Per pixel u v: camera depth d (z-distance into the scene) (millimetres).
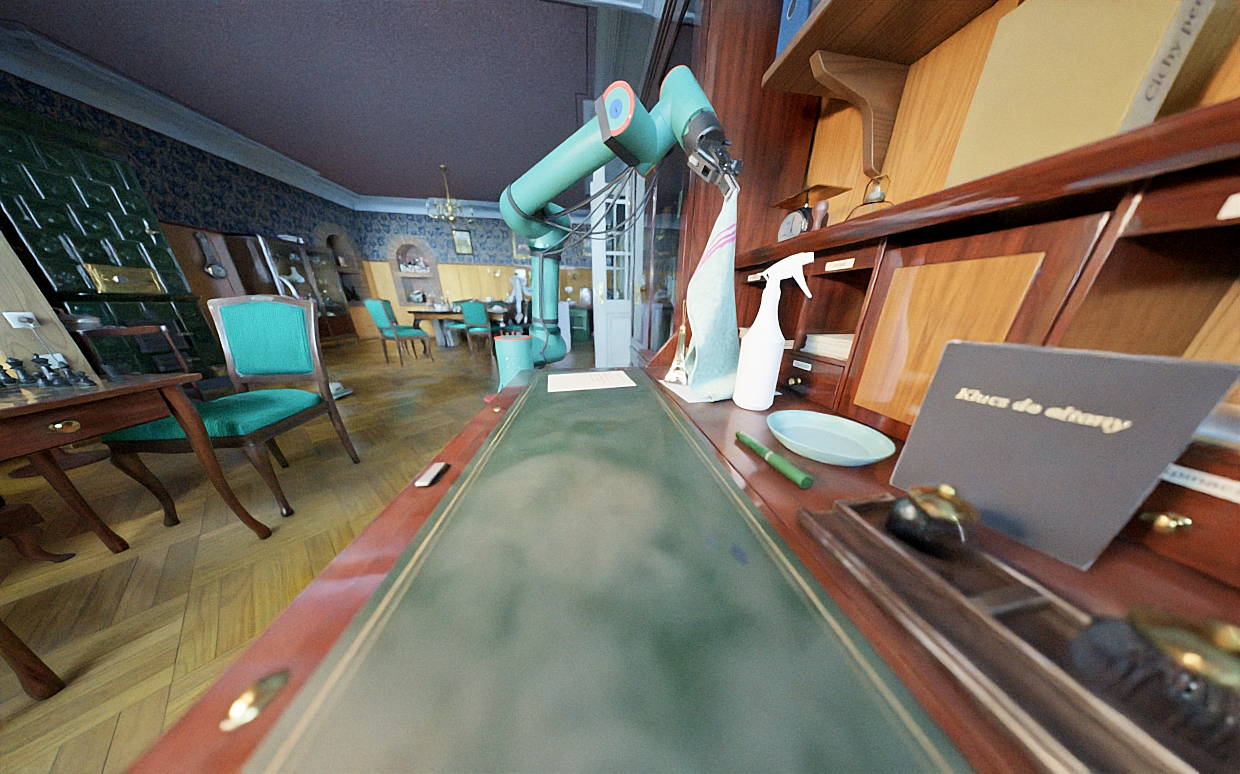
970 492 252
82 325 1828
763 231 843
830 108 739
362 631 164
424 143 3800
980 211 287
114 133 3052
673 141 612
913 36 496
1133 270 247
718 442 391
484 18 2105
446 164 4377
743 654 155
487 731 126
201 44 2361
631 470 323
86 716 635
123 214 2697
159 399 855
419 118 3278
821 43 512
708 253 525
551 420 458
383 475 1522
